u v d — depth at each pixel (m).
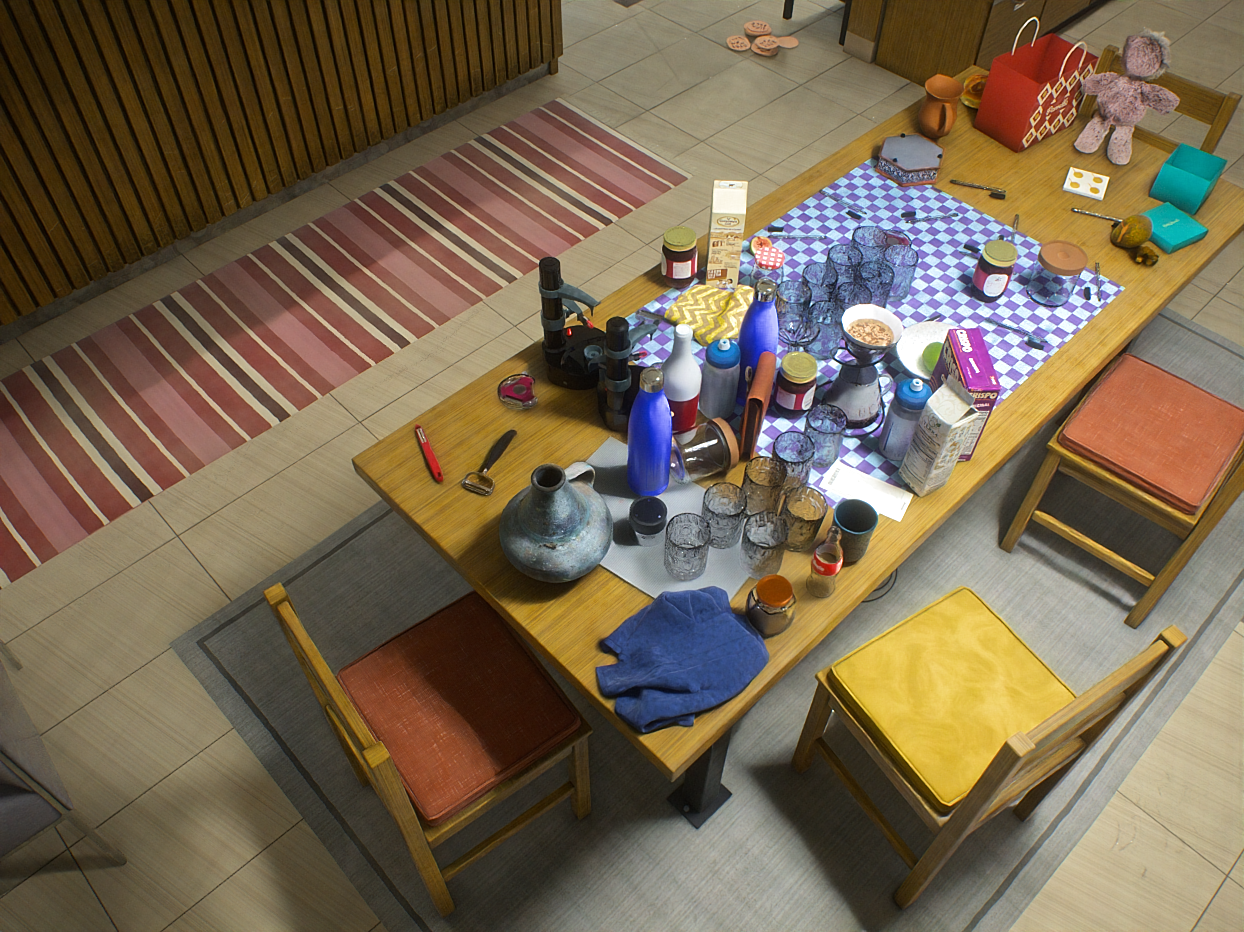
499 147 4.012
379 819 2.320
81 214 3.211
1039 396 2.122
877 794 2.356
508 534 1.766
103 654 2.594
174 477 2.956
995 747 1.918
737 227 2.203
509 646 2.062
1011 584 2.719
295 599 2.694
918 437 1.876
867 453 2.023
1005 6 3.987
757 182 3.871
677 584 1.826
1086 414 2.460
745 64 4.420
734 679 1.674
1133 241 2.380
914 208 2.527
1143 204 2.543
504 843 2.286
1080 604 2.678
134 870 2.250
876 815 2.133
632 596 1.815
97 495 2.915
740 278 2.359
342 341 3.315
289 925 2.178
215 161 3.423
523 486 1.973
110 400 3.151
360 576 2.740
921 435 1.865
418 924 2.175
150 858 2.267
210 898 2.213
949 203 2.541
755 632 1.742
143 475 2.961
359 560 2.772
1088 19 4.691
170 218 3.427
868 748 2.018
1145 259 2.401
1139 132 2.989
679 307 2.261
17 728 1.945
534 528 1.726
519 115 4.166
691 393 1.922
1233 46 4.546
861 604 2.682
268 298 3.451
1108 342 2.226
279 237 3.667
